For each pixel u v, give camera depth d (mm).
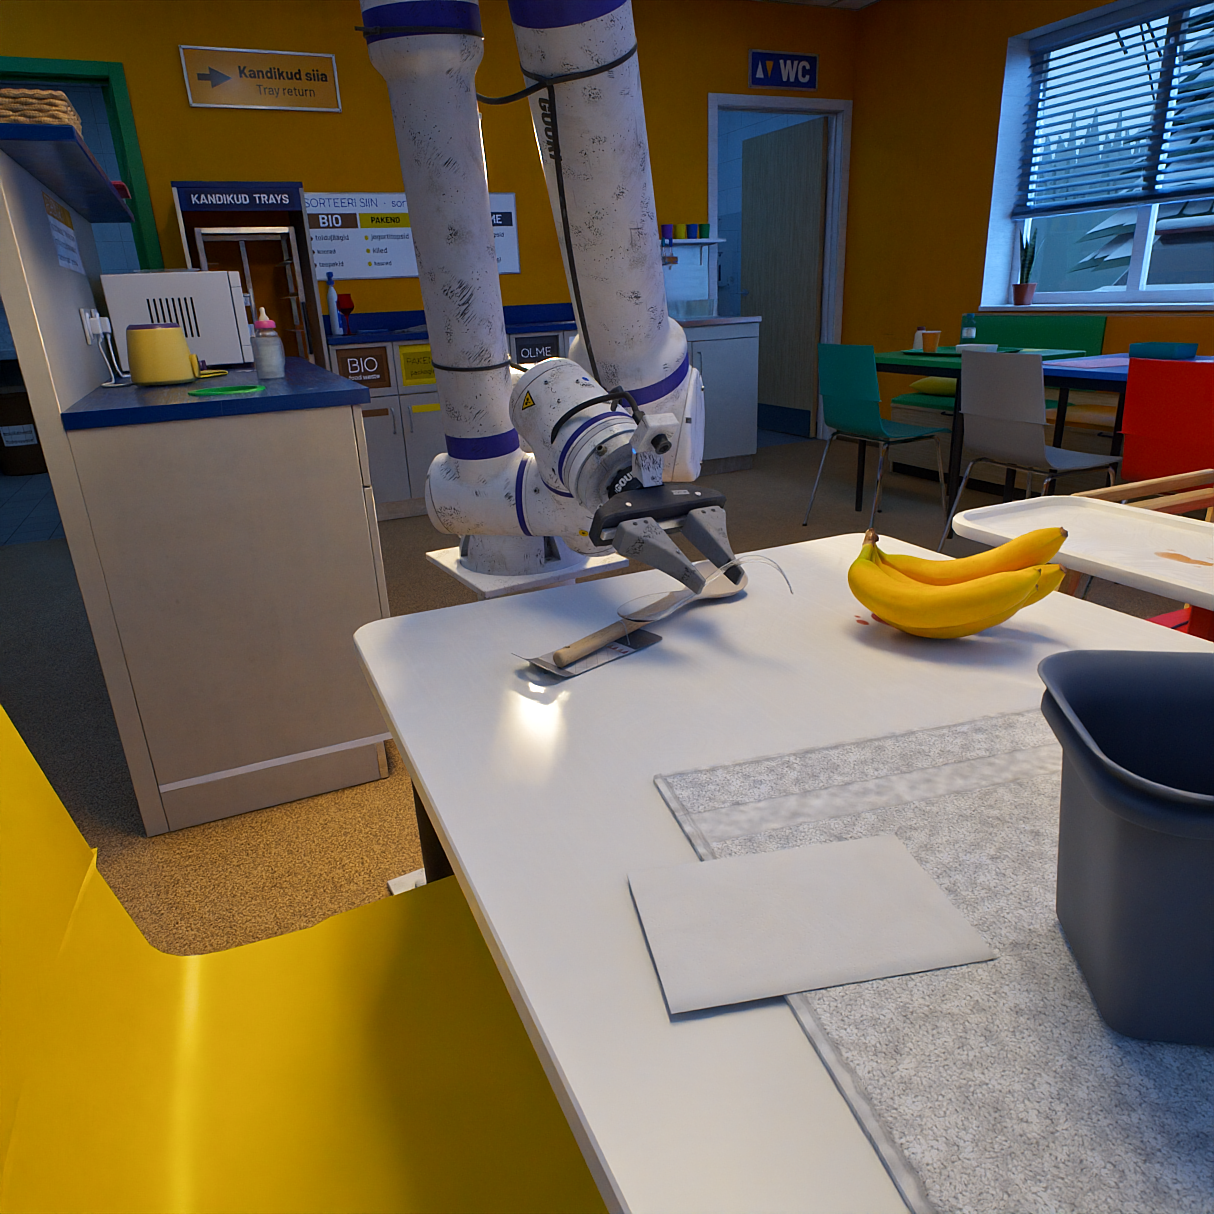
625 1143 342
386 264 4581
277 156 4242
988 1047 373
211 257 4255
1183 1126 334
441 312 913
